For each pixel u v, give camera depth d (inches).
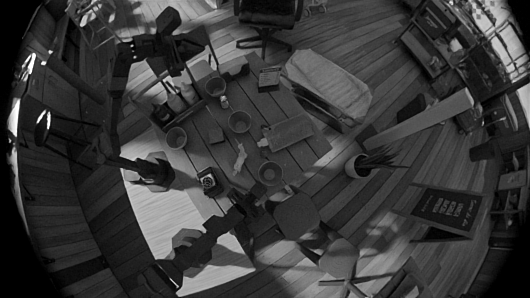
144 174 24.78
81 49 66.34
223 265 27.81
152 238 27.33
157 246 27.01
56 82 39.69
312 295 48.49
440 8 52.42
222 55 71.61
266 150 32.67
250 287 47.85
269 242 53.50
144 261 45.17
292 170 32.15
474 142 78.57
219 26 76.60
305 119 33.84
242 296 46.40
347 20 88.68
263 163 31.96
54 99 37.13
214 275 26.93
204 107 33.70
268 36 71.19
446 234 38.84
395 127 47.70
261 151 32.59
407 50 89.74
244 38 71.03
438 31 60.15
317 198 59.35
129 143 32.01
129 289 39.63
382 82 78.45
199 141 31.76
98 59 65.47
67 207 37.44
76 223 38.14
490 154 57.56
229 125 30.36
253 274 49.52
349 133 67.58
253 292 47.42
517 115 59.02
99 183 50.34
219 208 28.88
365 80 76.35
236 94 35.17
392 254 54.92
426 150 70.29
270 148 32.22
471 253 55.35
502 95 69.03
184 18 76.84
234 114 31.56
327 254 38.23
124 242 45.83
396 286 26.39
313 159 33.12
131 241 47.03
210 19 77.71
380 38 88.26
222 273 27.27
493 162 77.93
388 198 61.70
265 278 49.45
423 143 71.13
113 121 13.92
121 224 47.70
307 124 33.26
